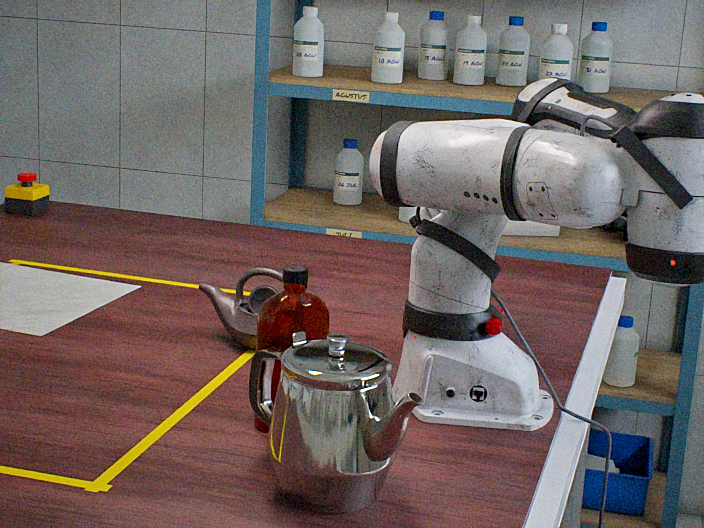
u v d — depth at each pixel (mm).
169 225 2627
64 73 3558
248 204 3526
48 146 3625
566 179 1418
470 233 1665
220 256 2414
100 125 3571
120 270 2288
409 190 1591
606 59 3048
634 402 3020
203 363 1845
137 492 1431
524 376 1682
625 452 3382
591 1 3181
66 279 2213
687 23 3141
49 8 3521
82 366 1808
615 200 1418
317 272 2342
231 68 3441
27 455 1511
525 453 1593
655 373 3168
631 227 1443
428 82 3098
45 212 2680
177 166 3548
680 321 3314
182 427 1615
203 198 3553
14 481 1442
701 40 3143
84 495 1417
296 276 1571
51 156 3630
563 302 2238
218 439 1585
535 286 2327
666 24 3153
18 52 3575
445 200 1592
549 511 1446
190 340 1940
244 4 3389
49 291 2141
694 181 1390
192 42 3449
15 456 1506
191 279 2256
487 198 1543
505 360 1683
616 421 3434
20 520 1353
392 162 1584
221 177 3525
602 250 2960
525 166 1470
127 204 3612
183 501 1415
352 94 2994
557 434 1666
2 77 3605
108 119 3561
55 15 3522
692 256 1407
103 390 1723
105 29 3498
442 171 1571
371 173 1625
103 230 2559
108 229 2569
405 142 1586
